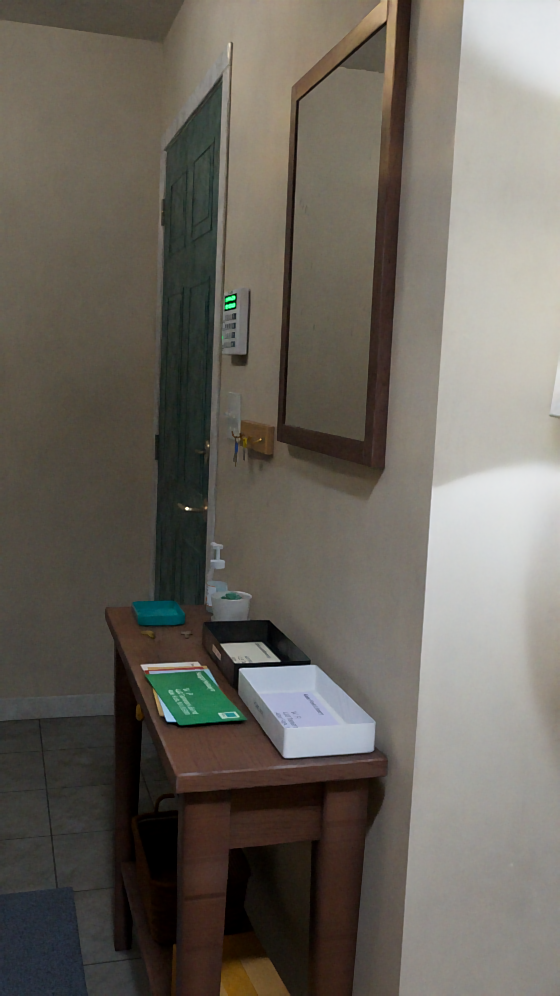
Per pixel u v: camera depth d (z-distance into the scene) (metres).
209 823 1.287
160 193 3.299
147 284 3.430
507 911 1.357
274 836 1.338
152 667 1.676
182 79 2.968
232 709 1.473
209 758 1.299
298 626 1.782
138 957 2.125
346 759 1.316
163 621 1.959
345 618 1.540
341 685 1.556
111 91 3.306
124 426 3.477
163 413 3.277
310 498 1.717
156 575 3.403
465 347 1.219
